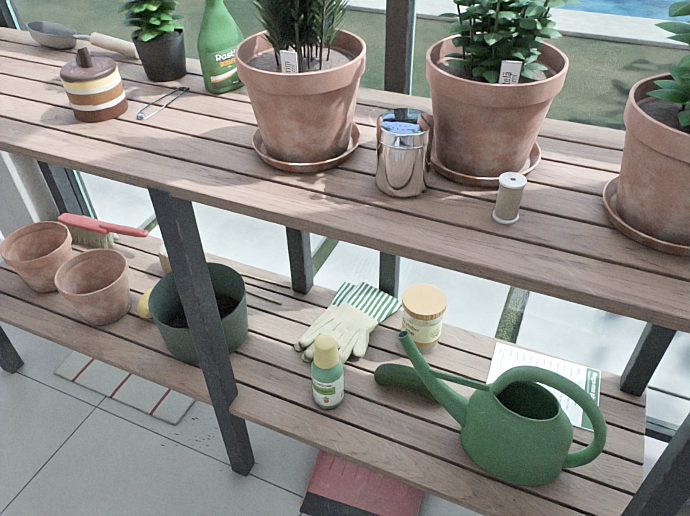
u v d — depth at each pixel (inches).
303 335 47.14
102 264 51.10
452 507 47.39
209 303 36.47
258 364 46.03
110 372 58.69
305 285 51.34
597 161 30.36
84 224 57.09
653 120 21.85
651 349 39.73
